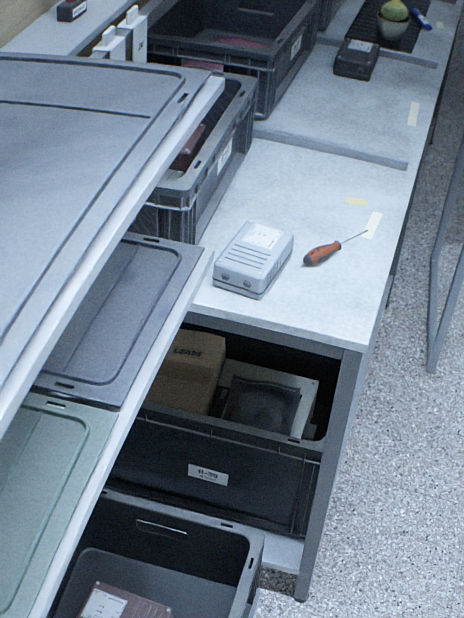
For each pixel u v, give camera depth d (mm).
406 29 1994
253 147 1597
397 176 1586
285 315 1342
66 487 926
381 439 2286
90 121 841
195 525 1676
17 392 654
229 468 1814
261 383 1993
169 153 841
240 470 1811
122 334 1052
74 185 775
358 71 1775
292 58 1736
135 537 1769
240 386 1983
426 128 1704
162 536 1739
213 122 1530
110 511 1712
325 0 1850
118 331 1054
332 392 2092
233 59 1538
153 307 1076
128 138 825
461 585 2074
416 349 2478
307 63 1824
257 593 1835
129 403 1015
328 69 1816
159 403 1834
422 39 1974
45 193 766
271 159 1578
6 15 1054
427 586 2064
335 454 1556
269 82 1569
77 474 936
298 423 1955
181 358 1908
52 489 923
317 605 2011
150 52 1556
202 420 1689
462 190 2953
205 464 1823
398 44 1932
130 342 1038
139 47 1172
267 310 1345
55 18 1145
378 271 1421
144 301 1086
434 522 2163
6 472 929
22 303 676
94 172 788
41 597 871
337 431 1505
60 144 814
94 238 736
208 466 1826
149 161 830
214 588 1825
